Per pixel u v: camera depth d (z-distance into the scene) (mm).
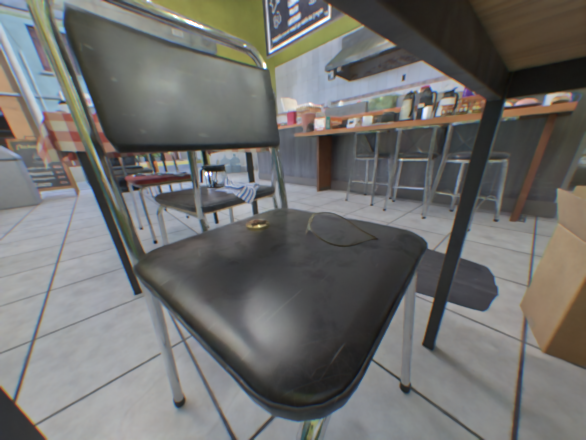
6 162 2697
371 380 586
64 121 682
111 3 300
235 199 769
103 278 1131
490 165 1837
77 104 277
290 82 5945
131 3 310
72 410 550
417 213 1924
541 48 296
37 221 2208
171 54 339
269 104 491
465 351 655
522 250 1219
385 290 248
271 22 3824
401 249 337
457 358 635
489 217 1747
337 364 167
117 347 723
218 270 298
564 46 293
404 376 535
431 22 149
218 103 406
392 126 1967
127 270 935
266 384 158
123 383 608
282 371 163
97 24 268
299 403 149
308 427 171
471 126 1855
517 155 1706
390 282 262
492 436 467
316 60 5167
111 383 610
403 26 133
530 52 308
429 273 1035
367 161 2468
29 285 1100
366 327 200
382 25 131
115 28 283
